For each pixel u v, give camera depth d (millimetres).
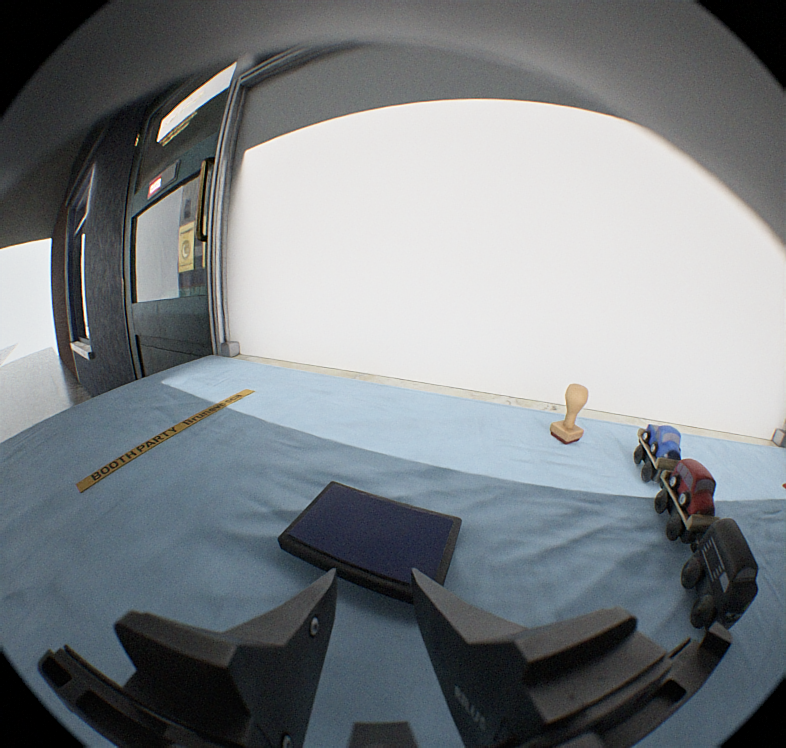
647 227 239
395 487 195
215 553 119
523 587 115
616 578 107
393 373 421
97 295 1151
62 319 2246
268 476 192
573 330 319
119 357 1157
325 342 443
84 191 1199
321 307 426
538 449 246
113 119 658
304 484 189
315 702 58
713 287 219
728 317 218
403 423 288
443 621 61
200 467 187
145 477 159
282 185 379
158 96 541
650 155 197
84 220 1295
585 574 116
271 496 173
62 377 2311
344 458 224
